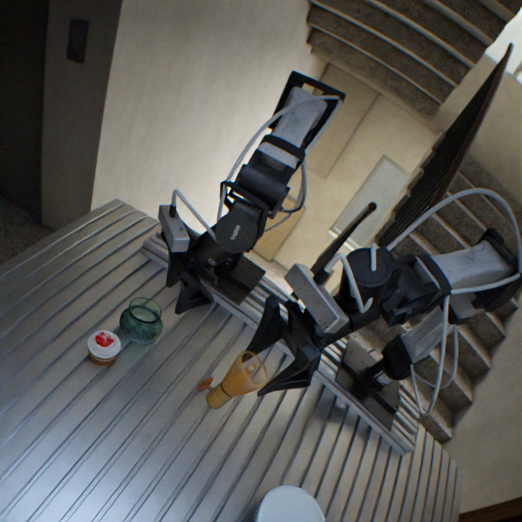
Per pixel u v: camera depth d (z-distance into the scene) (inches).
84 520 21.32
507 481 46.17
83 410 23.91
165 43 37.48
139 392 25.84
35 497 21.22
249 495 24.13
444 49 32.28
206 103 60.11
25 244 70.52
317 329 15.27
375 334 75.18
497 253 11.72
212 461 24.46
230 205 16.96
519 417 49.37
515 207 57.16
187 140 67.87
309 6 45.58
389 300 13.14
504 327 64.90
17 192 72.56
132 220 32.95
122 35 31.66
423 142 87.32
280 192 15.14
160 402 25.88
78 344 25.78
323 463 26.48
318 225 151.06
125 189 66.08
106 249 30.38
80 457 22.72
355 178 120.32
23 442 22.29
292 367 16.10
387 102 84.11
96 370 25.25
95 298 27.79
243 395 27.12
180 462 23.95
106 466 23.32
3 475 21.56
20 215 74.19
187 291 21.19
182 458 24.08
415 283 13.04
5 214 73.53
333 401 29.85
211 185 99.59
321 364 28.35
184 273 18.71
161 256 30.04
